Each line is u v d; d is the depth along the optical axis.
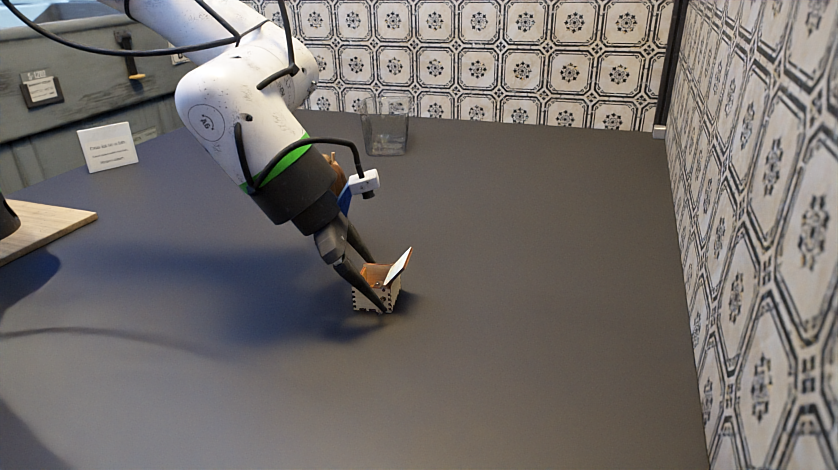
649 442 0.532
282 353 0.668
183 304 0.769
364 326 0.712
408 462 0.519
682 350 0.654
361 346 0.676
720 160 0.651
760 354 0.405
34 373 0.646
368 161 1.293
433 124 1.566
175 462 0.526
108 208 1.082
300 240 0.937
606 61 1.410
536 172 1.200
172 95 2.385
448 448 0.532
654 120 1.405
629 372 0.622
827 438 0.281
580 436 0.541
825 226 0.320
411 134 1.482
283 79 0.669
